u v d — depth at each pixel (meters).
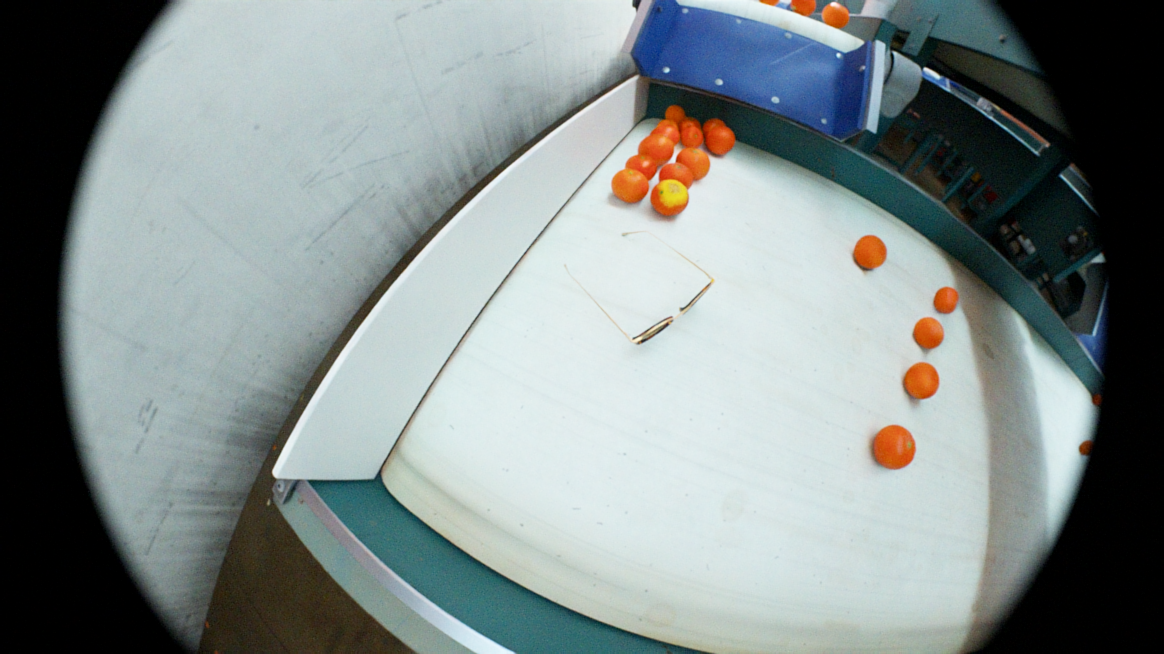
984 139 0.396
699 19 0.372
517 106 1.461
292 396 0.845
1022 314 0.287
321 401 0.154
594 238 0.380
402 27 0.634
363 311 1.083
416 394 0.262
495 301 0.349
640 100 0.518
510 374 0.289
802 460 0.230
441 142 1.131
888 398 0.250
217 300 0.487
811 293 0.332
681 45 0.398
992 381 0.229
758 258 0.362
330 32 0.444
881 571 0.149
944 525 0.150
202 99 0.240
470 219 0.244
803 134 0.449
